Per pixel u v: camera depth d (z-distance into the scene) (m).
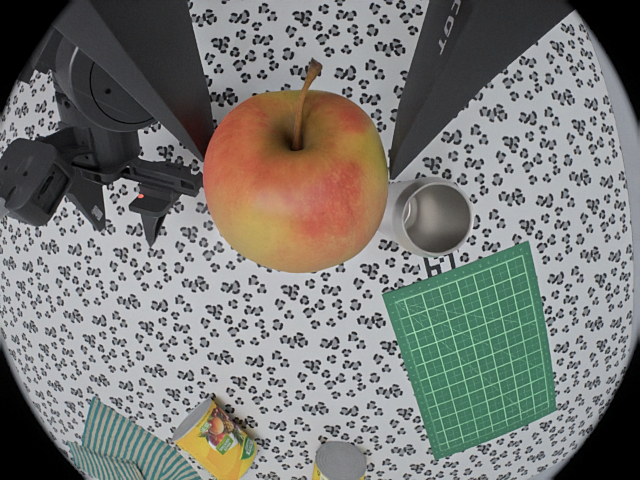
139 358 0.429
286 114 0.083
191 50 0.079
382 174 0.082
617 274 0.388
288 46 0.368
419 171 0.382
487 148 0.375
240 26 0.367
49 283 0.420
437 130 0.068
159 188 0.238
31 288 0.423
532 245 0.388
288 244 0.075
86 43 0.055
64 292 0.421
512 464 0.433
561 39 0.351
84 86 0.128
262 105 0.082
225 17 0.366
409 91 0.074
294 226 0.072
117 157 0.217
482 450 0.430
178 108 0.076
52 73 0.167
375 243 0.395
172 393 0.434
